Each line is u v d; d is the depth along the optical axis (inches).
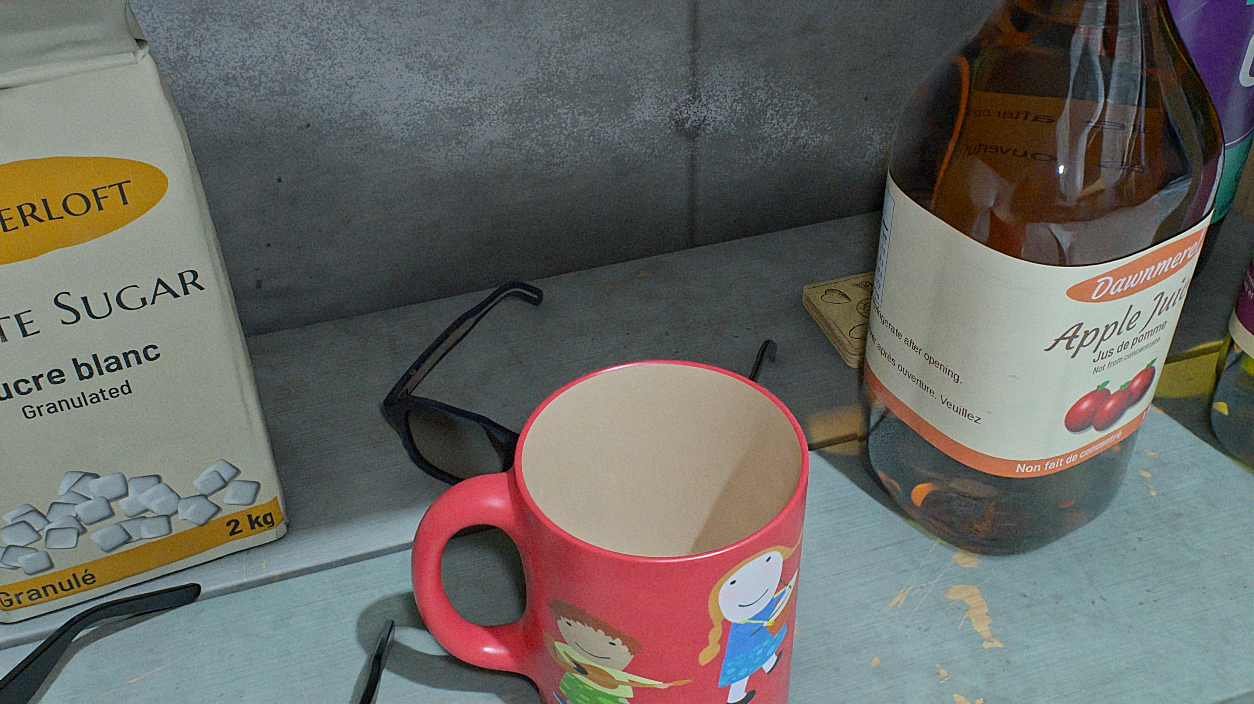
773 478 17.02
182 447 19.19
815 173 28.59
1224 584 20.04
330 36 23.16
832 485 22.00
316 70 23.47
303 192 24.89
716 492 18.28
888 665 18.94
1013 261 16.95
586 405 17.21
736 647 15.66
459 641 17.32
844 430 23.13
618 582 14.67
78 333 17.36
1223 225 28.24
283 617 19.97
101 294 17.16
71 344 17.43
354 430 23.47
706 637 15.29
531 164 26.12
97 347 17.57
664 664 15.51
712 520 18.62
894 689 18.60
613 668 15.75
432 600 16.69
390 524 21.52
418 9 23.37
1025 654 19.05
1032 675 18.74
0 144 15.70
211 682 19.01
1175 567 20.34
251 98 23.41
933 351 18.92
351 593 20.32
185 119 23.26
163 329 17.88
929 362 19.10
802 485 15.24
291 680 19.00
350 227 25.69
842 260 27.52
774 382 24.27
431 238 26.45
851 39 26.72
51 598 19.86
